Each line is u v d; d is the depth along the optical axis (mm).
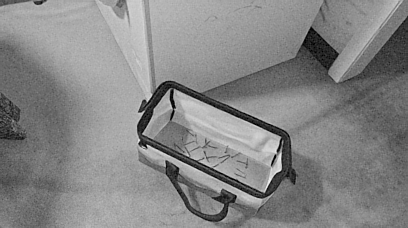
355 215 902
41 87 1056
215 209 876
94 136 970
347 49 1084
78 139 959
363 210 912
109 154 940
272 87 1150
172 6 694
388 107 1148
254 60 1084
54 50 1157
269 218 875
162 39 766
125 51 1080
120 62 1152
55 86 1064
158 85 919
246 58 1045
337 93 1163
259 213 880
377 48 1085
